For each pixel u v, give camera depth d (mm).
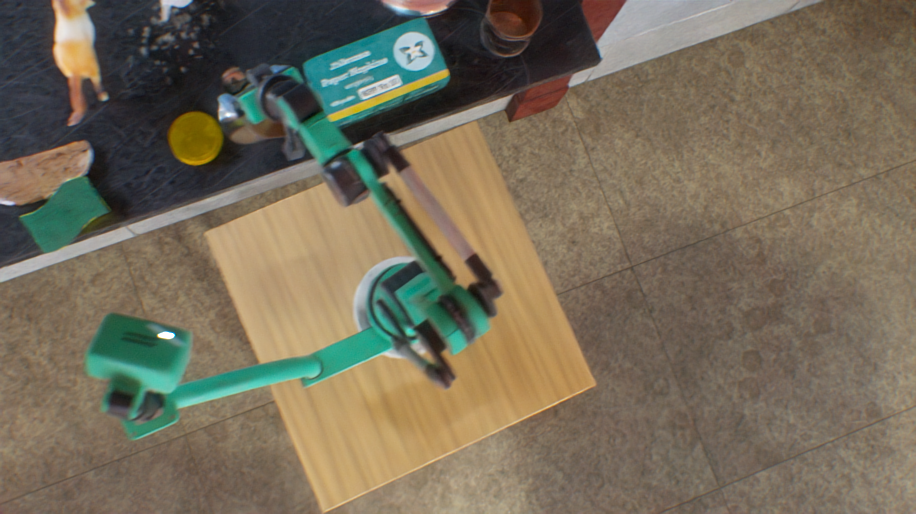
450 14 1635
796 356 2680
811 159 2769
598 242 2670
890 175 2786
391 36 1557
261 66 1241
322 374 1400
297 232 1515
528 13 1606
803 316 2698
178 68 1575
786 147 2766
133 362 1024
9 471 2429
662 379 2632
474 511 2531
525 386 1517
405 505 2515
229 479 2480
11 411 2451
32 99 1544
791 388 2665
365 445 1479
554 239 2658
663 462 2599
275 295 1498
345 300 1508
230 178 1557
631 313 2650
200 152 1537
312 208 1523
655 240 2687
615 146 2715
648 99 2745
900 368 2705
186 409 2495
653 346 2643
